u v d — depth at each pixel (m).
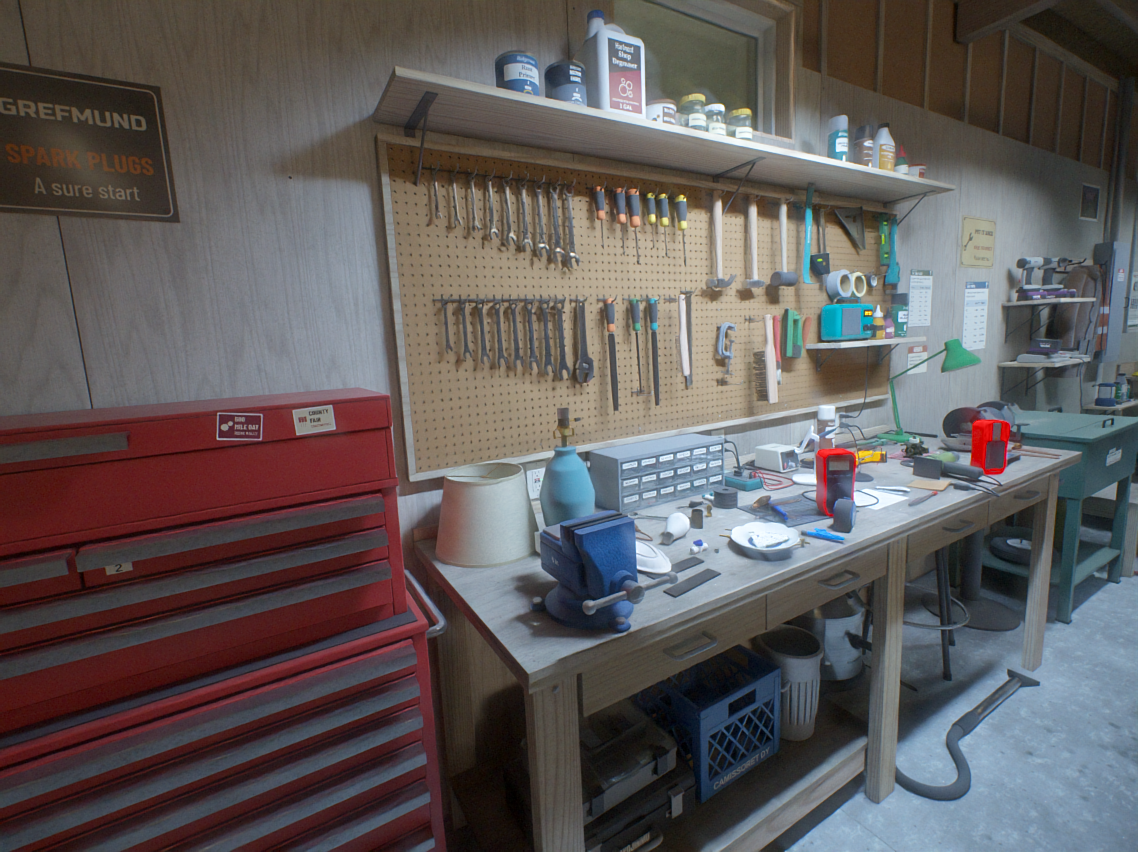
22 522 0.689
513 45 1.418
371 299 1.300
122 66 1.025
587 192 1.552
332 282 1.252
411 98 1.153
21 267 0.982
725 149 1.573
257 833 0.794
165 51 1.055
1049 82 3.115
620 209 1.563
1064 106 3.253
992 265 2.938
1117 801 1.493
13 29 0.946
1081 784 1.553
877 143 2.047
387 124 1.278
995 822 1.450
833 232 2.157
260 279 1.177
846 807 1.521
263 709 0.781
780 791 1.384
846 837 1.431
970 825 1.445
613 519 0.946
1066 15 3.193
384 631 0.918
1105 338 3.644
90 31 0.997
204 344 1.137
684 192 1.738
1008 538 2.719
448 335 1.362
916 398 2.670
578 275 1.565
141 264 1.070
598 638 0.889
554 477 1.222
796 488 1.686
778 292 2.023
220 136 1.114
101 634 0.723
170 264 1.093
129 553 0.717
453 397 1.407
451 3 1.326
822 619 1.907
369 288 1.295
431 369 1.369
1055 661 2.118
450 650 1.451
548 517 1.239
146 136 1.052
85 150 1.009
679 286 1.768
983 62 2.708
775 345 1.974
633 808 1.228
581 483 1.221
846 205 2.173
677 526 1.297
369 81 1.249
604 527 0.912
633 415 1.723
